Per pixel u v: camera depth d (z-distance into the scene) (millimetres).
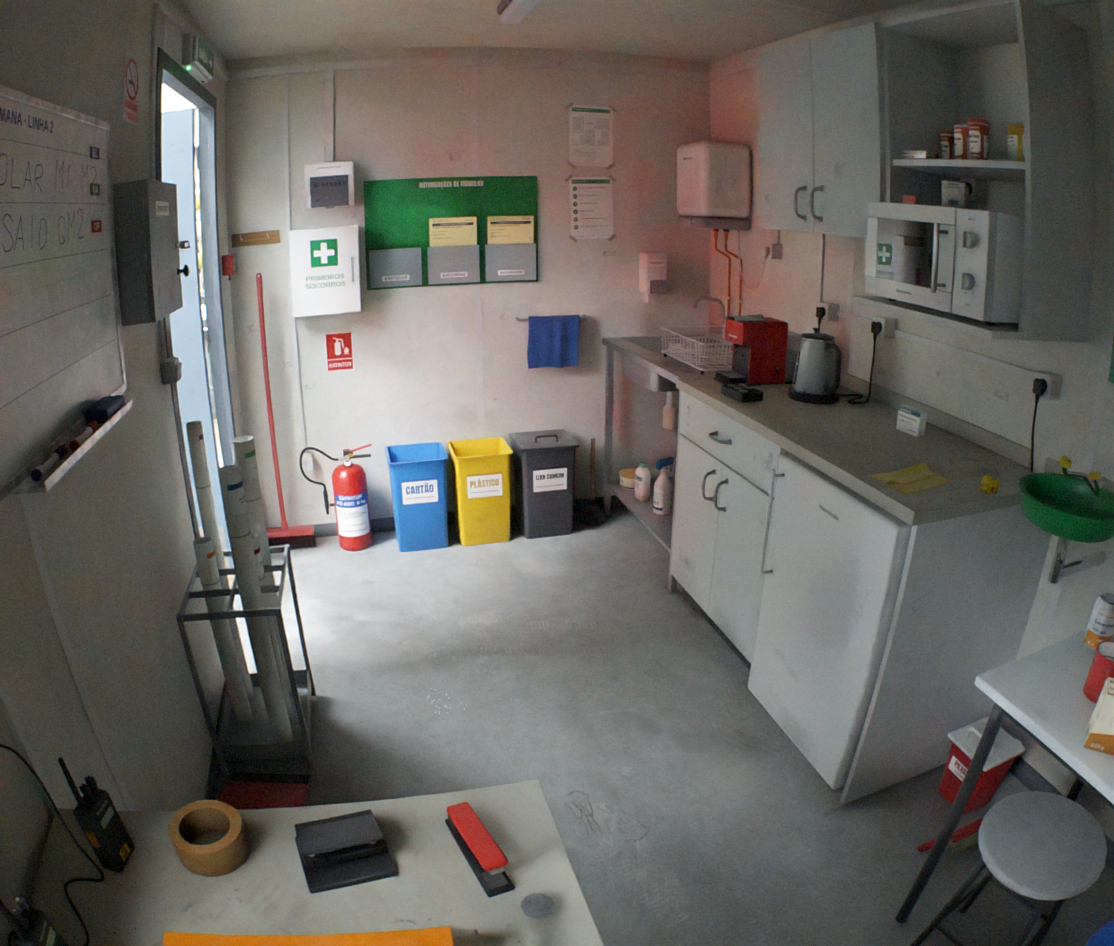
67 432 1129
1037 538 1629
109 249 1378
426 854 844
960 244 1442
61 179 1070
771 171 2330
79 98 1127
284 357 3212
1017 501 1555
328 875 783
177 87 2042
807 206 2161
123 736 1231
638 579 3097
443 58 2926
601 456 3739
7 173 845
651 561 3254
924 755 1796
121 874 738
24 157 899
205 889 744
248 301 3091
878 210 1714
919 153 1667
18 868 682
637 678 2419
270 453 3334
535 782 981
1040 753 1639
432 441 3507
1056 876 915
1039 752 1644
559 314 3455
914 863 1502
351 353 3281
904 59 1668
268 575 2068
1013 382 1759
